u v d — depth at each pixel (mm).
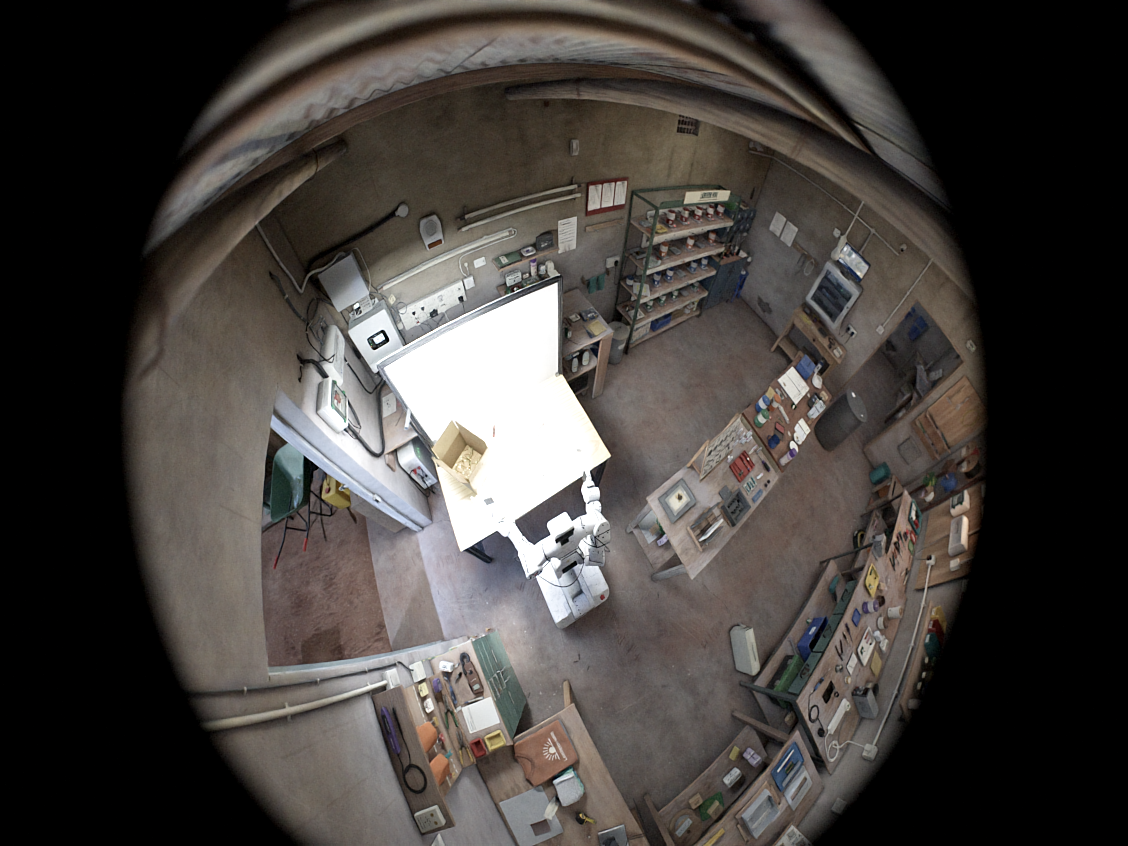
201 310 473
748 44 166
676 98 532
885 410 3165
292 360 1060
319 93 262
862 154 235
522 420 2250
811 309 3143
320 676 583
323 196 1150
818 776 757
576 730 1238
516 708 1522
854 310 2463
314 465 2800
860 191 270
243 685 309
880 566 1374
